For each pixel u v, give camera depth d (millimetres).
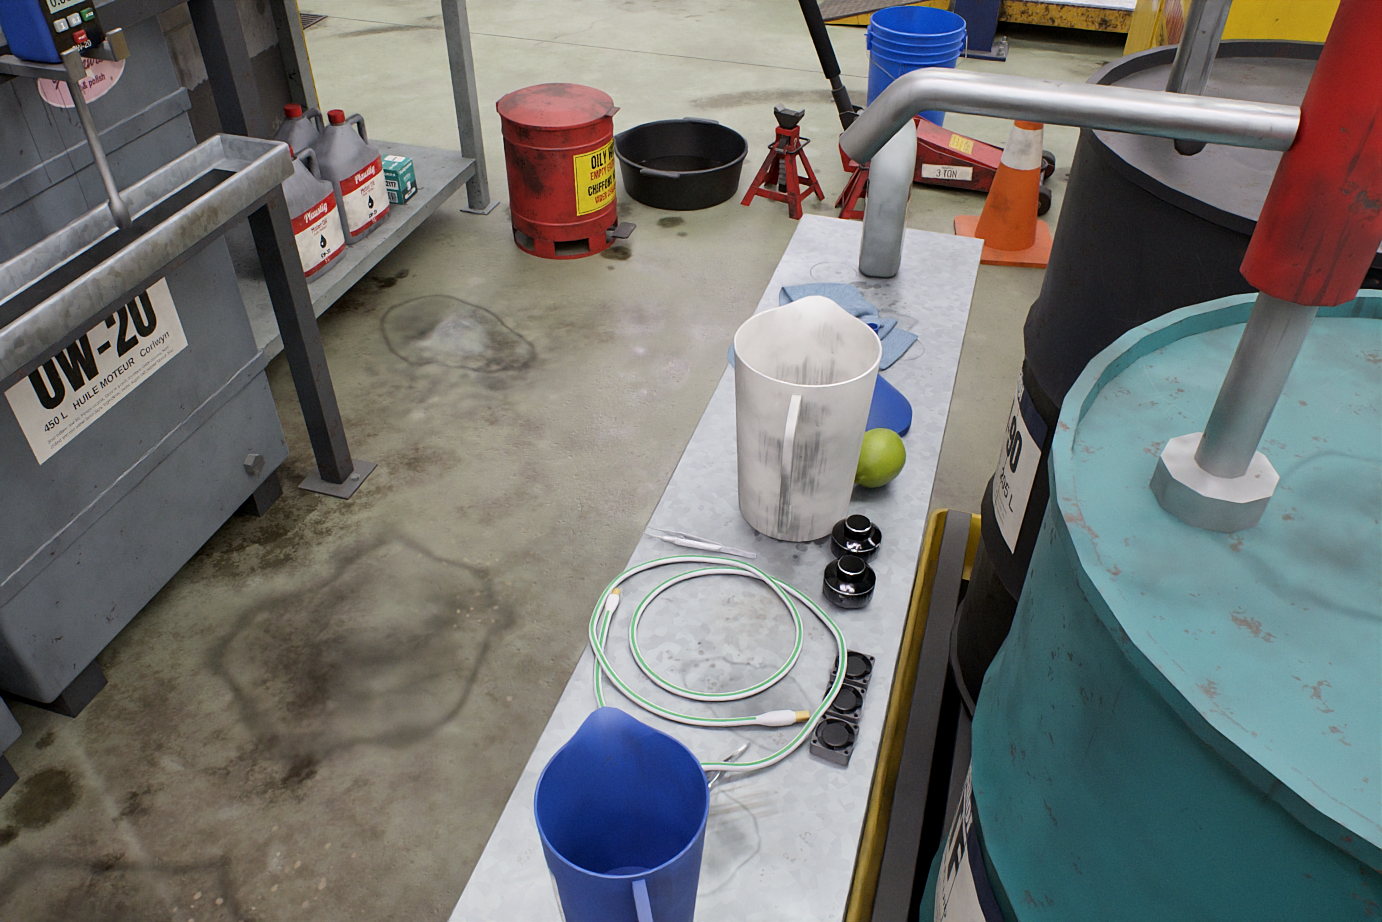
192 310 1823
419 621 1945
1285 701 558
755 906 797
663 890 664
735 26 4569
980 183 3266
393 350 2629
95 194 1579
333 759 1716
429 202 2911
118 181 1615
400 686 1830
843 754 884
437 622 1942
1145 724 586
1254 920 560
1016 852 768
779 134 3155
